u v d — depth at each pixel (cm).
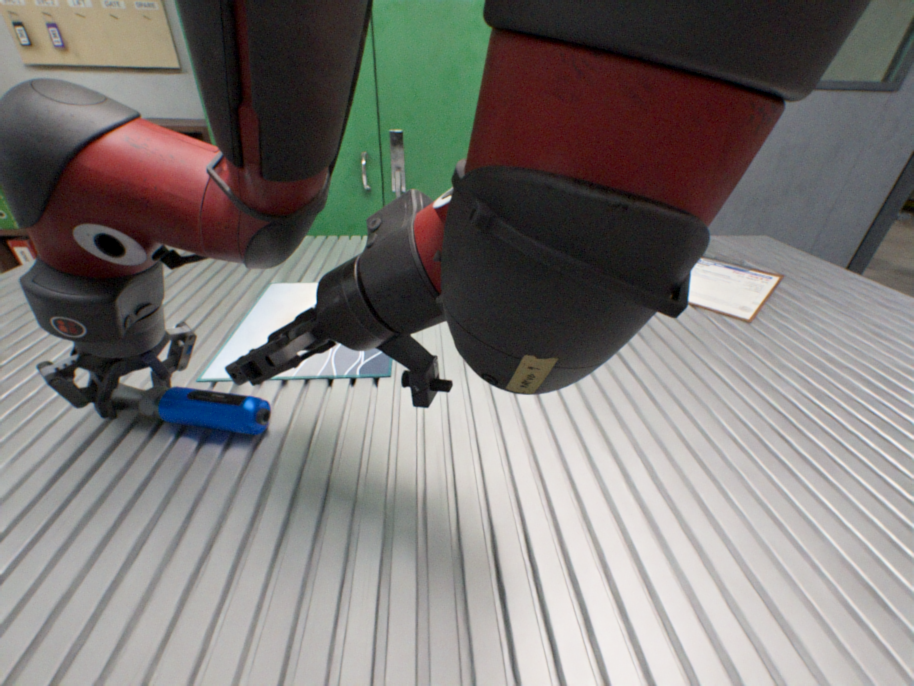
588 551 36.0
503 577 33.9
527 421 50.0
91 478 41.5
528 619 31.3
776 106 9.5
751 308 77.1
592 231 10.8
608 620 31.3
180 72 139.3
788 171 136.1
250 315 70.9
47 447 44.8
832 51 8.8
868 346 67.0
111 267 32.5
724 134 9.4
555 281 12.1
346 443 46.3
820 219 146.5
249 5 16.7
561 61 9.2
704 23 7.8
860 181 140.2
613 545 36.5
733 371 61.0
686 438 48.3
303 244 104.1
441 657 29.1
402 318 29.9
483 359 16.3
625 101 9.1
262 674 28.0
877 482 43.2
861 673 29.2
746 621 31.7
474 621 31.1
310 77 20.0
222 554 35.1
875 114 128.9
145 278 35.5
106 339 34.5
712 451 46.5
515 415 51.0
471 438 49.0
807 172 136.9
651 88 8.8
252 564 34.4
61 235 29.3
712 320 73.9
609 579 34.6
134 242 29.7
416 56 103.0
